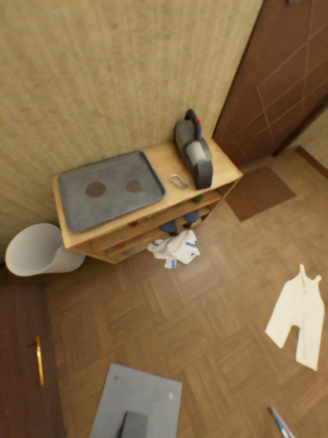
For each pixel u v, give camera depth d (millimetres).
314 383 750
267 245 1048
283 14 457
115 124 488
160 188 533
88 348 766
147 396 694
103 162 554
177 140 574
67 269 835
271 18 416
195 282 923
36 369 603
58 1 261
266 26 427
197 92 520
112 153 578
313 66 691
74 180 534
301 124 1135
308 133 1302
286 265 994
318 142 1303
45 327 724
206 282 926
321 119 1173
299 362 783
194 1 332
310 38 561
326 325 859
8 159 436
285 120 994
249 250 1026
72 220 465
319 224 1139
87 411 673
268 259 1006
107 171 559
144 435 585
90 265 936
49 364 666
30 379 567
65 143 469
